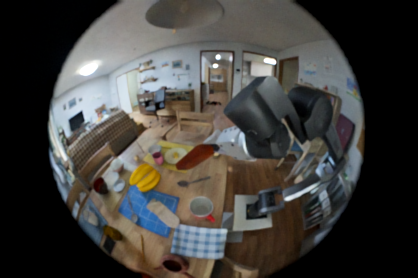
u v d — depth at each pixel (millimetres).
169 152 662
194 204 345
